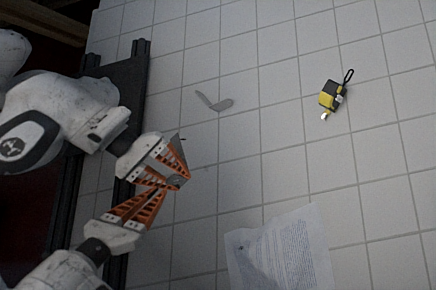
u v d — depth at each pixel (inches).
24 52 36.72
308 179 40.00
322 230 37.64
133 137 29.35
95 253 24.18
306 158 40.95
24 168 25.15
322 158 40.56
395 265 35.10
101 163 46.35
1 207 80.35
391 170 38.52
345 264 36.04
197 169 43.24
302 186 39.85
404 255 35.26
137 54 49.89
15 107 25.58
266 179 41.00
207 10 52.32
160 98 48.23
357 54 44.56
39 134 25.39
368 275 35.26
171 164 30.43
